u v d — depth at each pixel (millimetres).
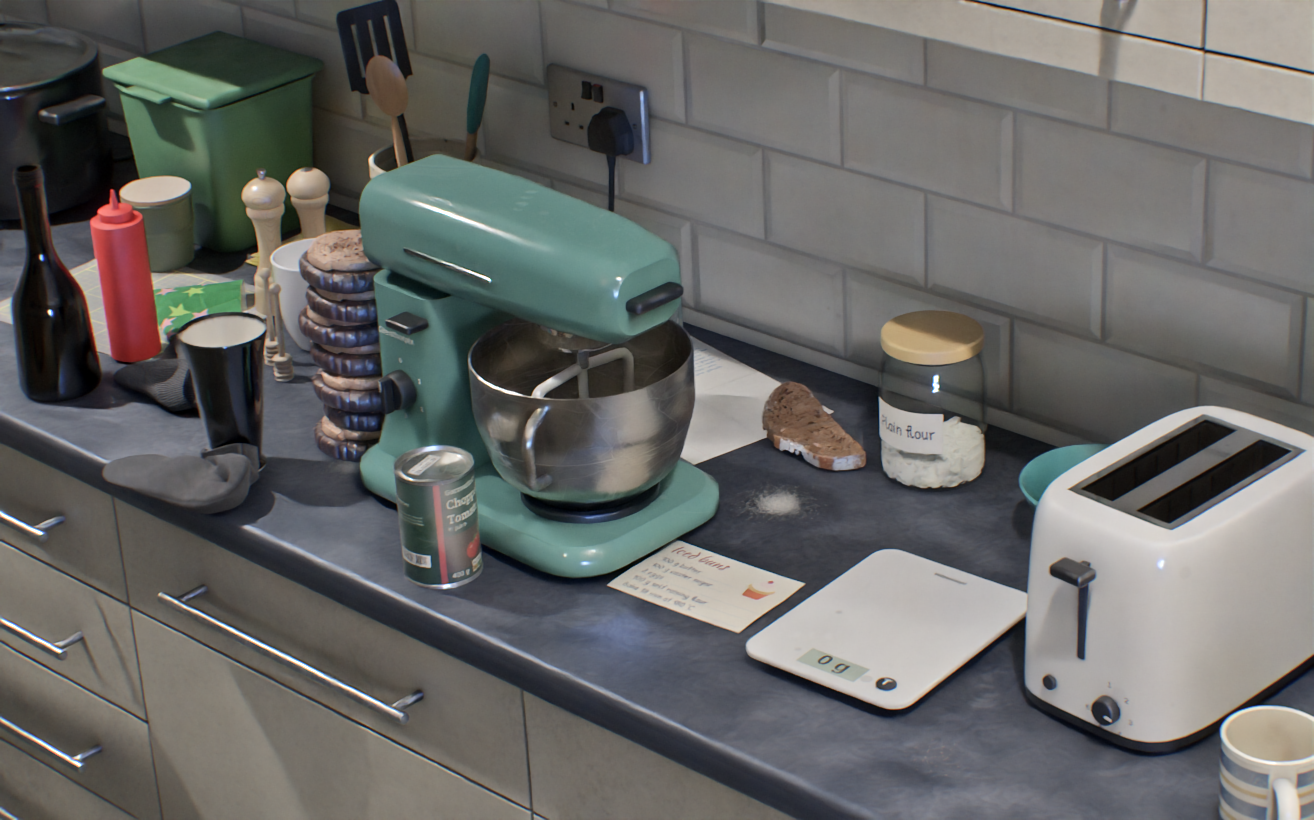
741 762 2177
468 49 3042
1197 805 2086
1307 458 2191
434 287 2497
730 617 2371
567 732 2359
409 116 3157
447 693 2465
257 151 3156
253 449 2642
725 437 2693
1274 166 2361
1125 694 2131
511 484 2467
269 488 2638
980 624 2311
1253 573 2138
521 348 2553
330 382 2655
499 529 2474
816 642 2296
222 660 2721
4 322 3030
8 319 3035
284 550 2533
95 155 3321
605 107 2899
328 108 3264
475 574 2458
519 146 3041
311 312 2651
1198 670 2125
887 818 2089
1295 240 2370
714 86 2795
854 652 2278
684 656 2319
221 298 3024
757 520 2535
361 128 3230
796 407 2718
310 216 2996
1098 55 2054
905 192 2669
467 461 2438
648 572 2449
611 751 2325
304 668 2538
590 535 2448
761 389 2789
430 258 2470
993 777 2133
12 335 3001
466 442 2575
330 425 2700
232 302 2974
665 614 2385
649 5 2818
